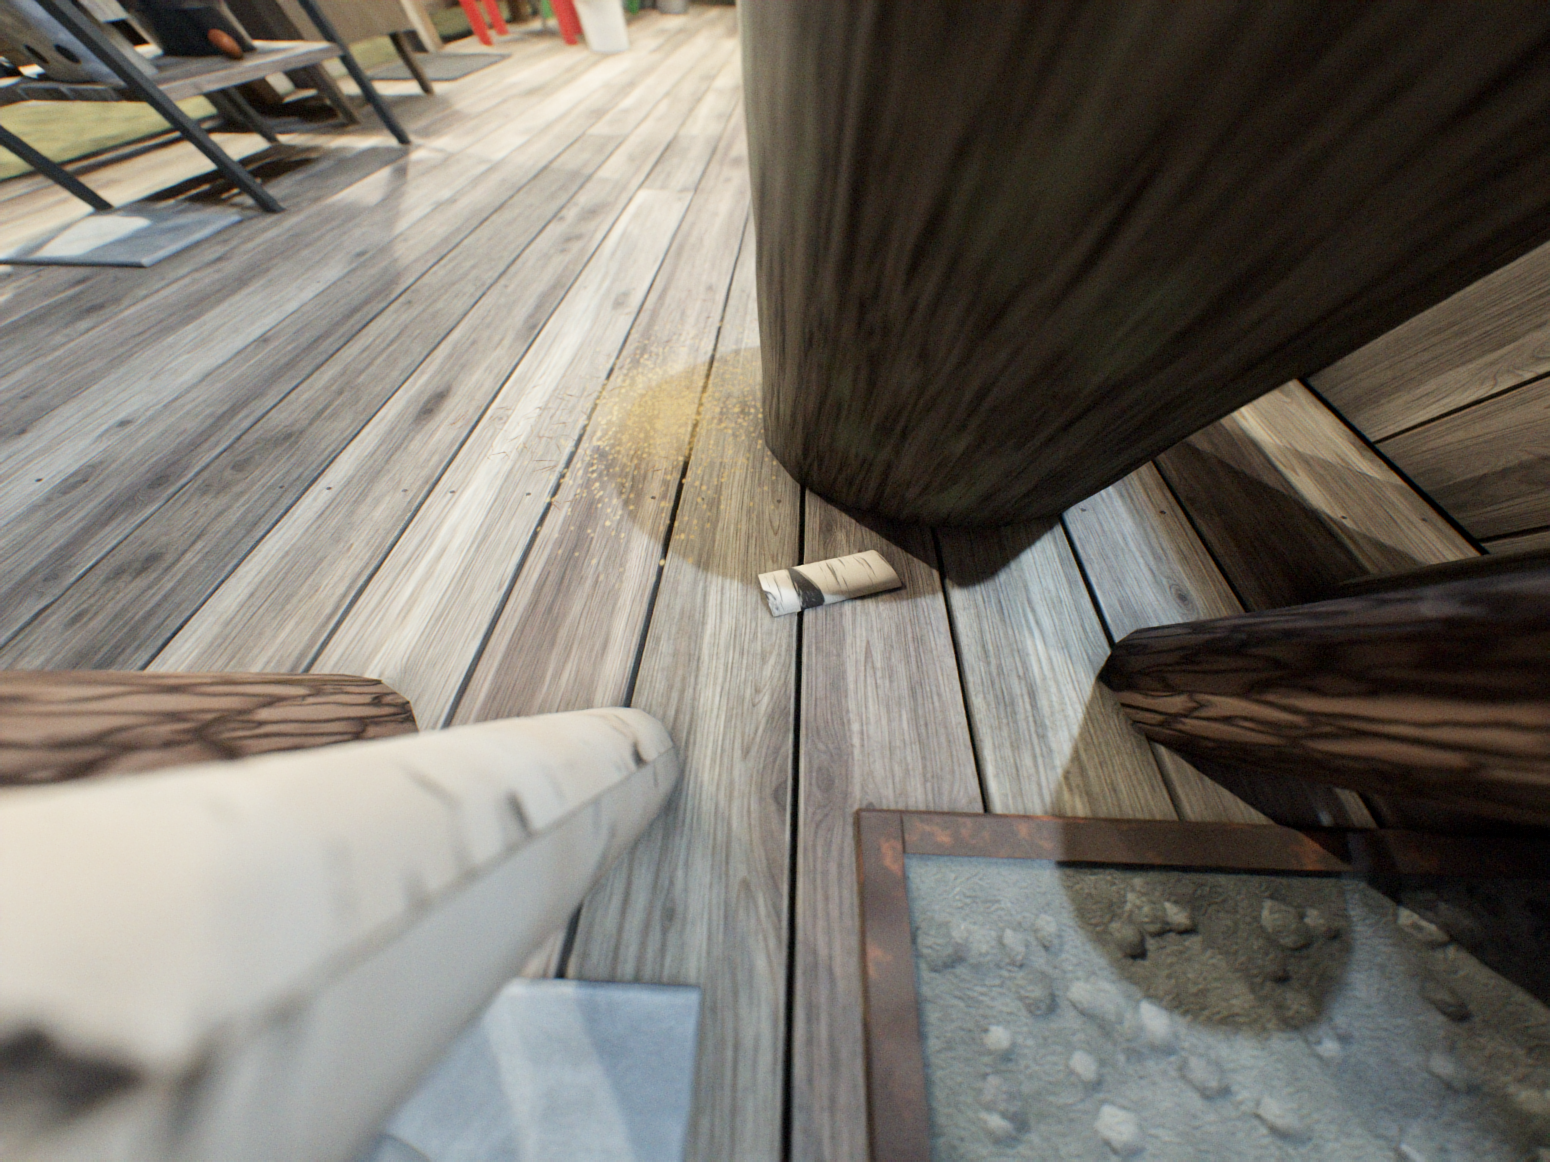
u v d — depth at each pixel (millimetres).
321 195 837
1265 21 94
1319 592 344
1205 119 110
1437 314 406
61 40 613
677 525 381
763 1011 211
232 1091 51
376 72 1489
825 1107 194
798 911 233
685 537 374
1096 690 301
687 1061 196
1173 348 174
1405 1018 209
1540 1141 186
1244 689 216
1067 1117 191
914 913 230
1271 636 213
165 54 772
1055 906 232
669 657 313
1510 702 138
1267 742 212
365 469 419
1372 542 375
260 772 87
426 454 431
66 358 522
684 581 349
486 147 1022
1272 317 158
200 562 357
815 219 182
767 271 240
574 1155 180
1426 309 413
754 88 175
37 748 142
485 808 109
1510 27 90
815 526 382
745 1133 190
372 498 398
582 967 219
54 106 1269
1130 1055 199
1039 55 109
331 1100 60
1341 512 394
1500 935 227
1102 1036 205
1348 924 229
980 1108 192
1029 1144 187
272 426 453
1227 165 116
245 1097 52
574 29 2061
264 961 58
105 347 535
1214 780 270
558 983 213
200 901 56
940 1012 209
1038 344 182
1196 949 223
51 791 139
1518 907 233
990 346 191
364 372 509
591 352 535
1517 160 111
